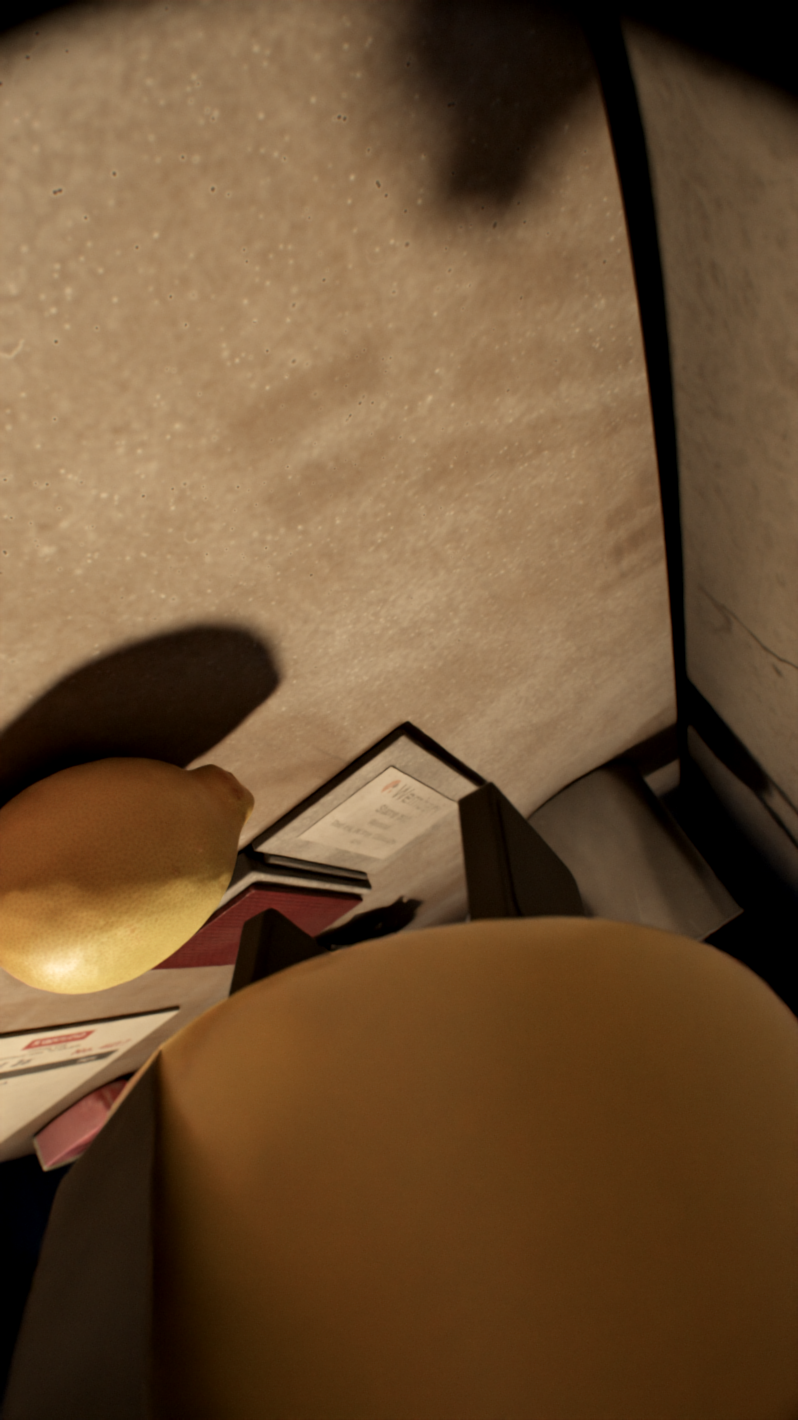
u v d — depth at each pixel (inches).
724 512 8.82
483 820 2.87
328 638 7.08
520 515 6.96
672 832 15.68
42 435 4.01
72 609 5.20
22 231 3.09
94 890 5.58
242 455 4.84
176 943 6.33
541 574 8.08
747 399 6.51
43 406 3.87
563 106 3.71
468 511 6.53
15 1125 16.90
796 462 6.48
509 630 8.80
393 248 4.08
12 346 3.52
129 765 6.28
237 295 3.89
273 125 3.20
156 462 4.55
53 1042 12.95
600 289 5.05
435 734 10.27
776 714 12.28
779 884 23.38
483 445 5.90
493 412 5.64
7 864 5.57
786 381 5.73
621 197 4.49
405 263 4.20
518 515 6.95
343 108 3.27
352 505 5.75
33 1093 15.23
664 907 14.80
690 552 10.99
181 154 3.13
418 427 5.40
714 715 16.77
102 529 4.77
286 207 3.59
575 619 9.45
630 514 7.94
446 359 4.98
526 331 5.09
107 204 3.17
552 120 3.77
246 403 4.52
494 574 7.60
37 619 5.11
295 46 2.91
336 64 3.06
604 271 4.92
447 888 18.81
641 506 7.91
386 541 6.32
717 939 49.79
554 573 8.20
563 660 10.36
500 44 3.26
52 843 5.58
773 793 16.22
